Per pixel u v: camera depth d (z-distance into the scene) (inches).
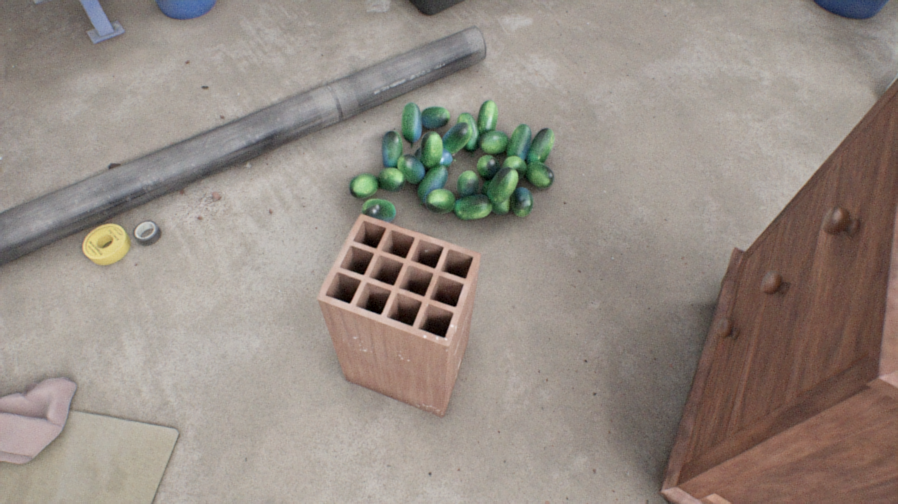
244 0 62.57
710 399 31.69
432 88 55.11
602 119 53.29
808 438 20.77
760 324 29.41
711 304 42.19
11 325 39.64
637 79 56.75
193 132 50.82
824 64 58.98
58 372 37.80
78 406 36.55
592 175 49.22
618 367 39.13
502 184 42.15
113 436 35.37
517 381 38.35
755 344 28.75
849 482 22.17
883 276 18.17
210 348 39.08
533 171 46.50
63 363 38.17
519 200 43.91
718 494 29.49
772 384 24.31
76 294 41.17
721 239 45.66
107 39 58.00
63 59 56.02
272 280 42.31
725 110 54.49
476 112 53.35
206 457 34.98
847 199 25.67
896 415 17.39
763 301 30.57
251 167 48.64
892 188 20.43
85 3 54.89
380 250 29.96
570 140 51.58
